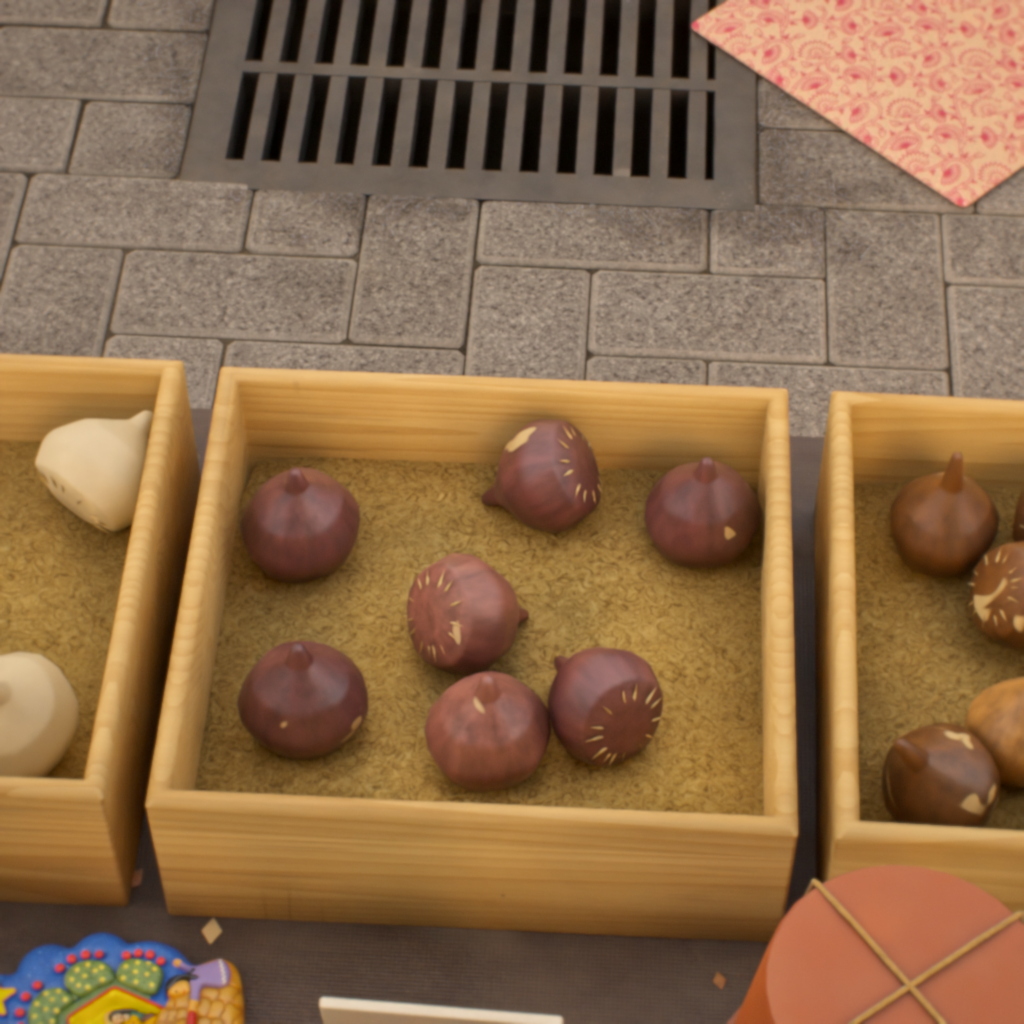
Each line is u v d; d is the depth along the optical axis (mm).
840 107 2489
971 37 2549
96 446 1098
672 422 1134
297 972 1032
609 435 1143
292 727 1029
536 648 1090
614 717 1024
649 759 1054
